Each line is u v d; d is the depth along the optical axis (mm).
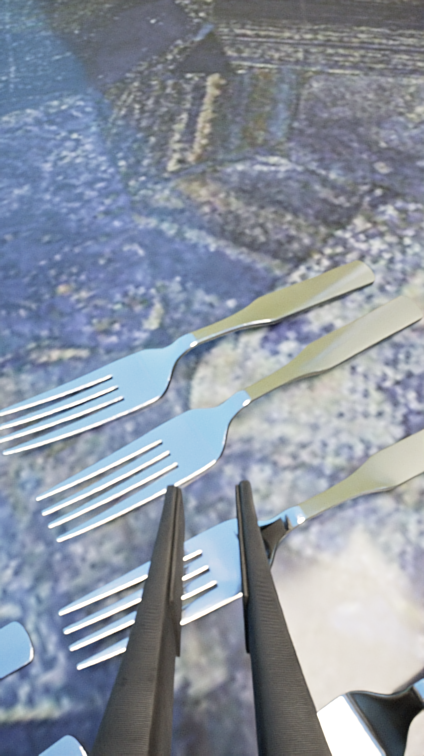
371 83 333
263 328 244
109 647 181
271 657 112
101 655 173
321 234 271
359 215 277
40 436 221
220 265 263
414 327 242
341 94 328
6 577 194
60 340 244
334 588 188
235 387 229
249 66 346
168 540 146
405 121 314
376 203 281
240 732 168
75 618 186
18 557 197
